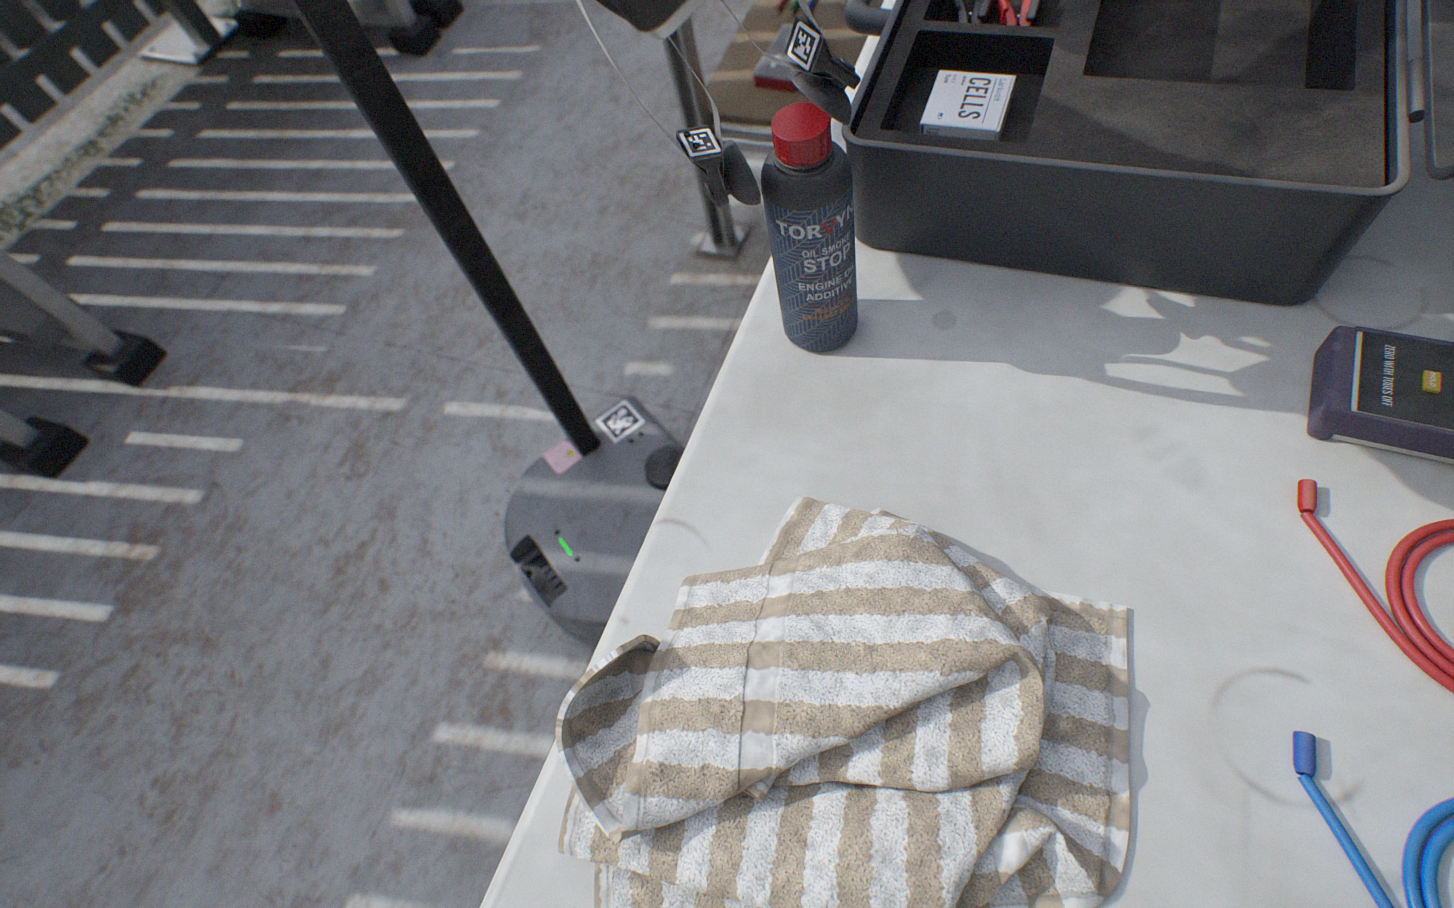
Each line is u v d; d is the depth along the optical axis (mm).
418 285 1779
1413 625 433
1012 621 435
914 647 413
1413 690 422
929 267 620
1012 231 573
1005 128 589
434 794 1193
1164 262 553
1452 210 578
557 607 1155
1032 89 607
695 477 550
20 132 2121
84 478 1615
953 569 444
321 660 1333
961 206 569
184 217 2023
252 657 1354
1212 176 488
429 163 817
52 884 1208
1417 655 425
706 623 466
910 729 409
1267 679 433
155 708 1331
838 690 411
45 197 2142
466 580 1374
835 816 406
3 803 1284
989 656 402
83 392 1743
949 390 558
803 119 455
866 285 620
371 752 1240
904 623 424
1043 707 400
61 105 2373
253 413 1646
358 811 1196
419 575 1392
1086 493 504
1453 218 574
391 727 1256
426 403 1596
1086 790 414
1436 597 444
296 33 2424
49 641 1427
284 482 1541
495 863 1131
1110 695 436
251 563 1454
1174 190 503
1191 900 387
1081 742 426
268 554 1459
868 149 551
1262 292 548
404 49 2263
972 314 590
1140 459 511
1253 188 482
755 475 545
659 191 1832
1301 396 518
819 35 416
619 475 1251
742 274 1660
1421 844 383
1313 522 470
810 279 522
